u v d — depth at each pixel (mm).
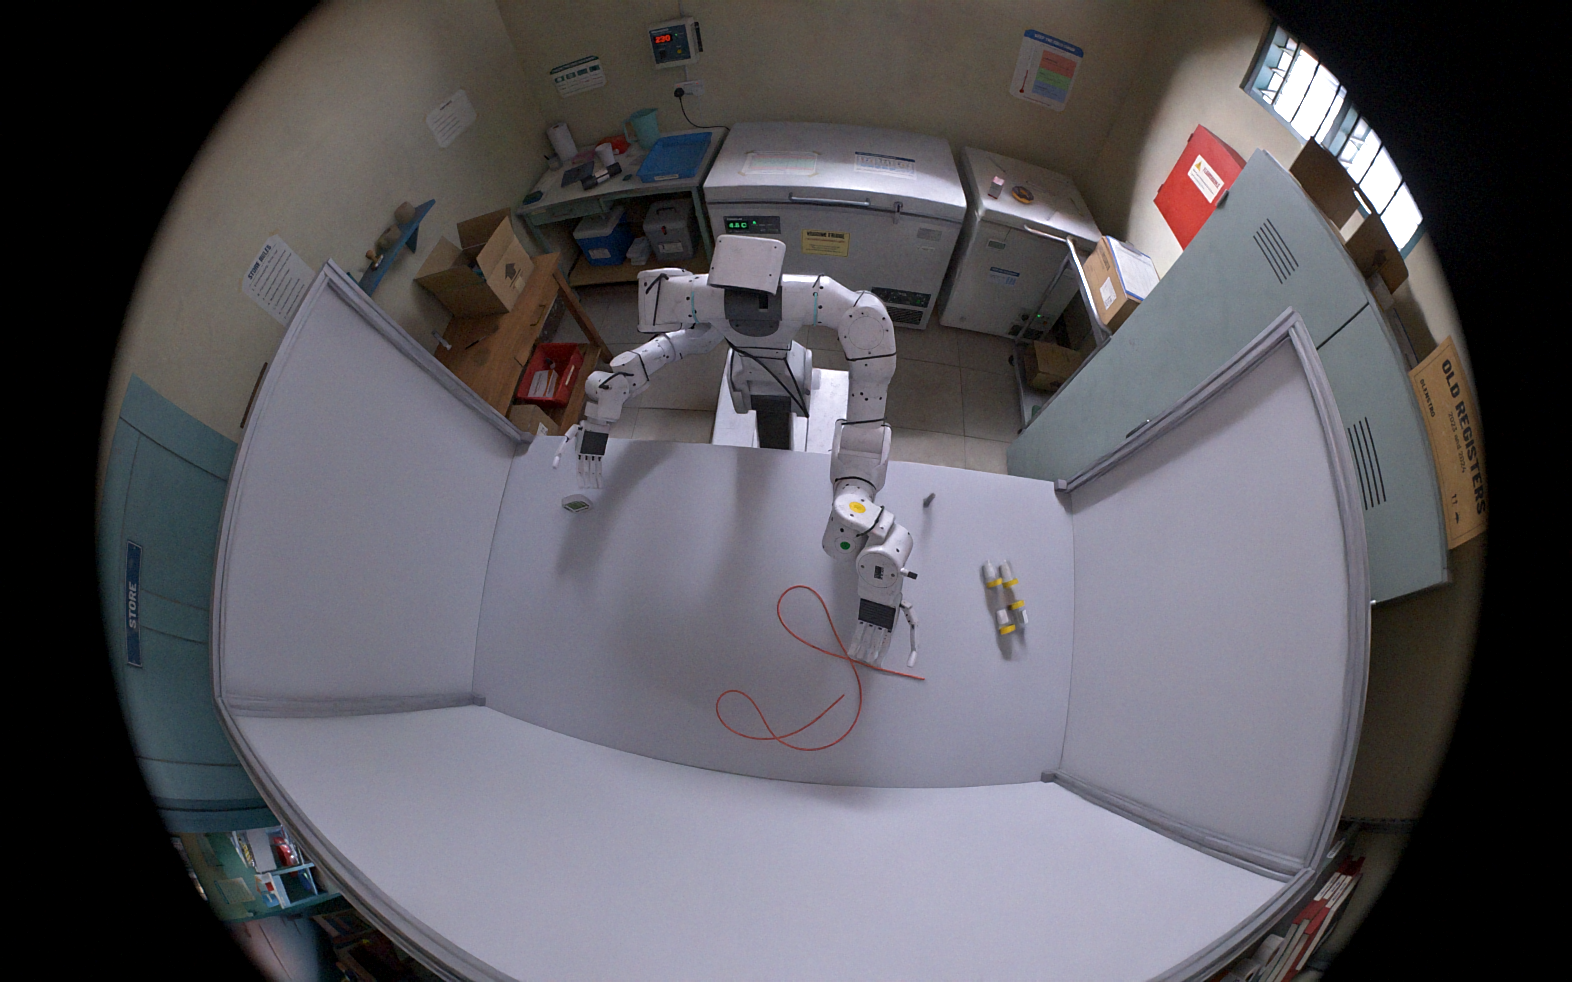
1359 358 200
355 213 687
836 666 998
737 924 357
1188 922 191
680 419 2063
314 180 426
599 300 2304
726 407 1649
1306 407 298
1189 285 656
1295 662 295
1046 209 1372
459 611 956
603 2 812
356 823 251
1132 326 933
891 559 700
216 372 330
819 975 272
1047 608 1011
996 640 998
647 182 1496
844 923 373
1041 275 1621
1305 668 271
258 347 485
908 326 2115
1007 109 1288
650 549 1082
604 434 1034
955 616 1018
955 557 1055
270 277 437
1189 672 542
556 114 1429
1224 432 503
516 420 1669
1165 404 823
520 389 1837
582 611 1045
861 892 449
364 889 150
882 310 759
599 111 1471
